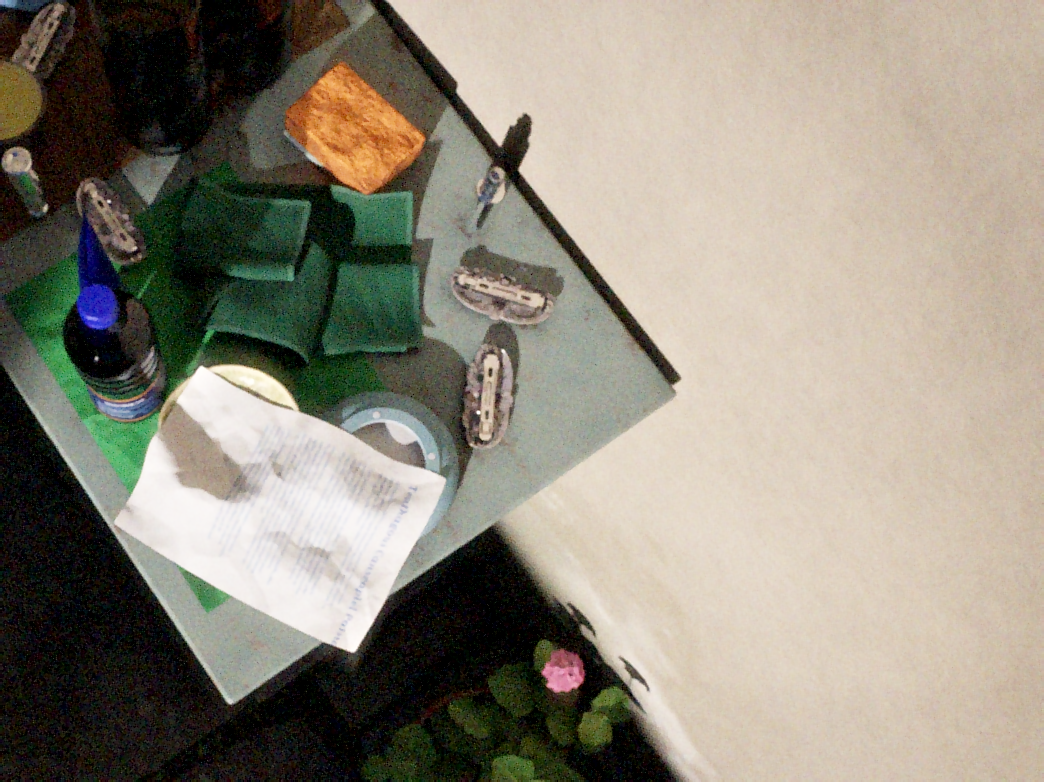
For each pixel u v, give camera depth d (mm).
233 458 726
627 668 1244
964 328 513
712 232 637
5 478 1695
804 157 538
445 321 763
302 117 757
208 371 728
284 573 719
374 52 802
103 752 1618
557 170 746
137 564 733
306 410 750
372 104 759
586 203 738
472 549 1532
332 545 719
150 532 734
